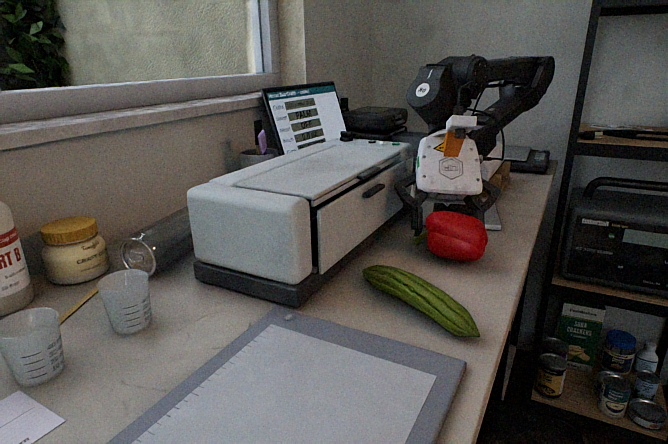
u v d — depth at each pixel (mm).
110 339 495
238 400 392
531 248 713
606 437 1283
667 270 1070
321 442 348
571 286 1176
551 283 1193
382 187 671
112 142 748
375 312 539
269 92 1039
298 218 510
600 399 1280
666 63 1208
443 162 700
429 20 1456
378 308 547
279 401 390
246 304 561
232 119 998
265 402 389
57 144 669
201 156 933
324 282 593
